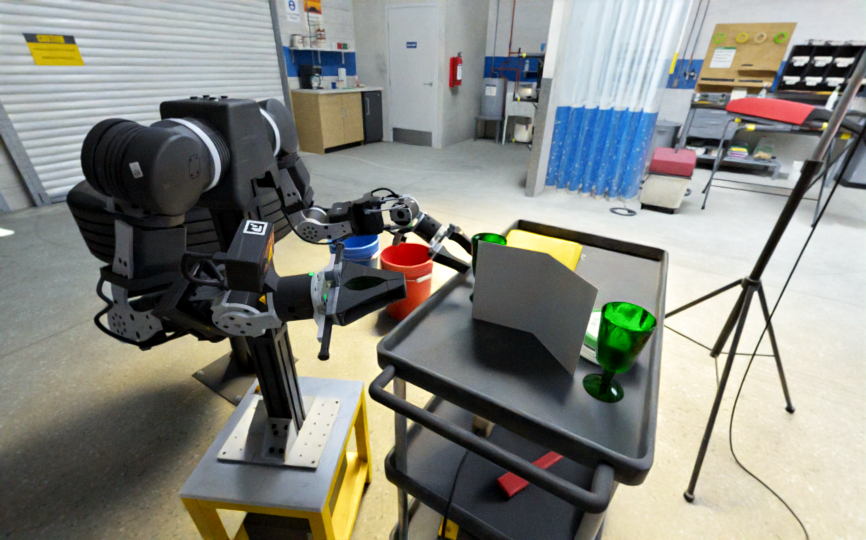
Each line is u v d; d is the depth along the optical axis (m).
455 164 5.511
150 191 0.434
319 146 5.830
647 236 3.303
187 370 1.763
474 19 6.311
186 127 0.498
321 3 5.738
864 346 2.034
